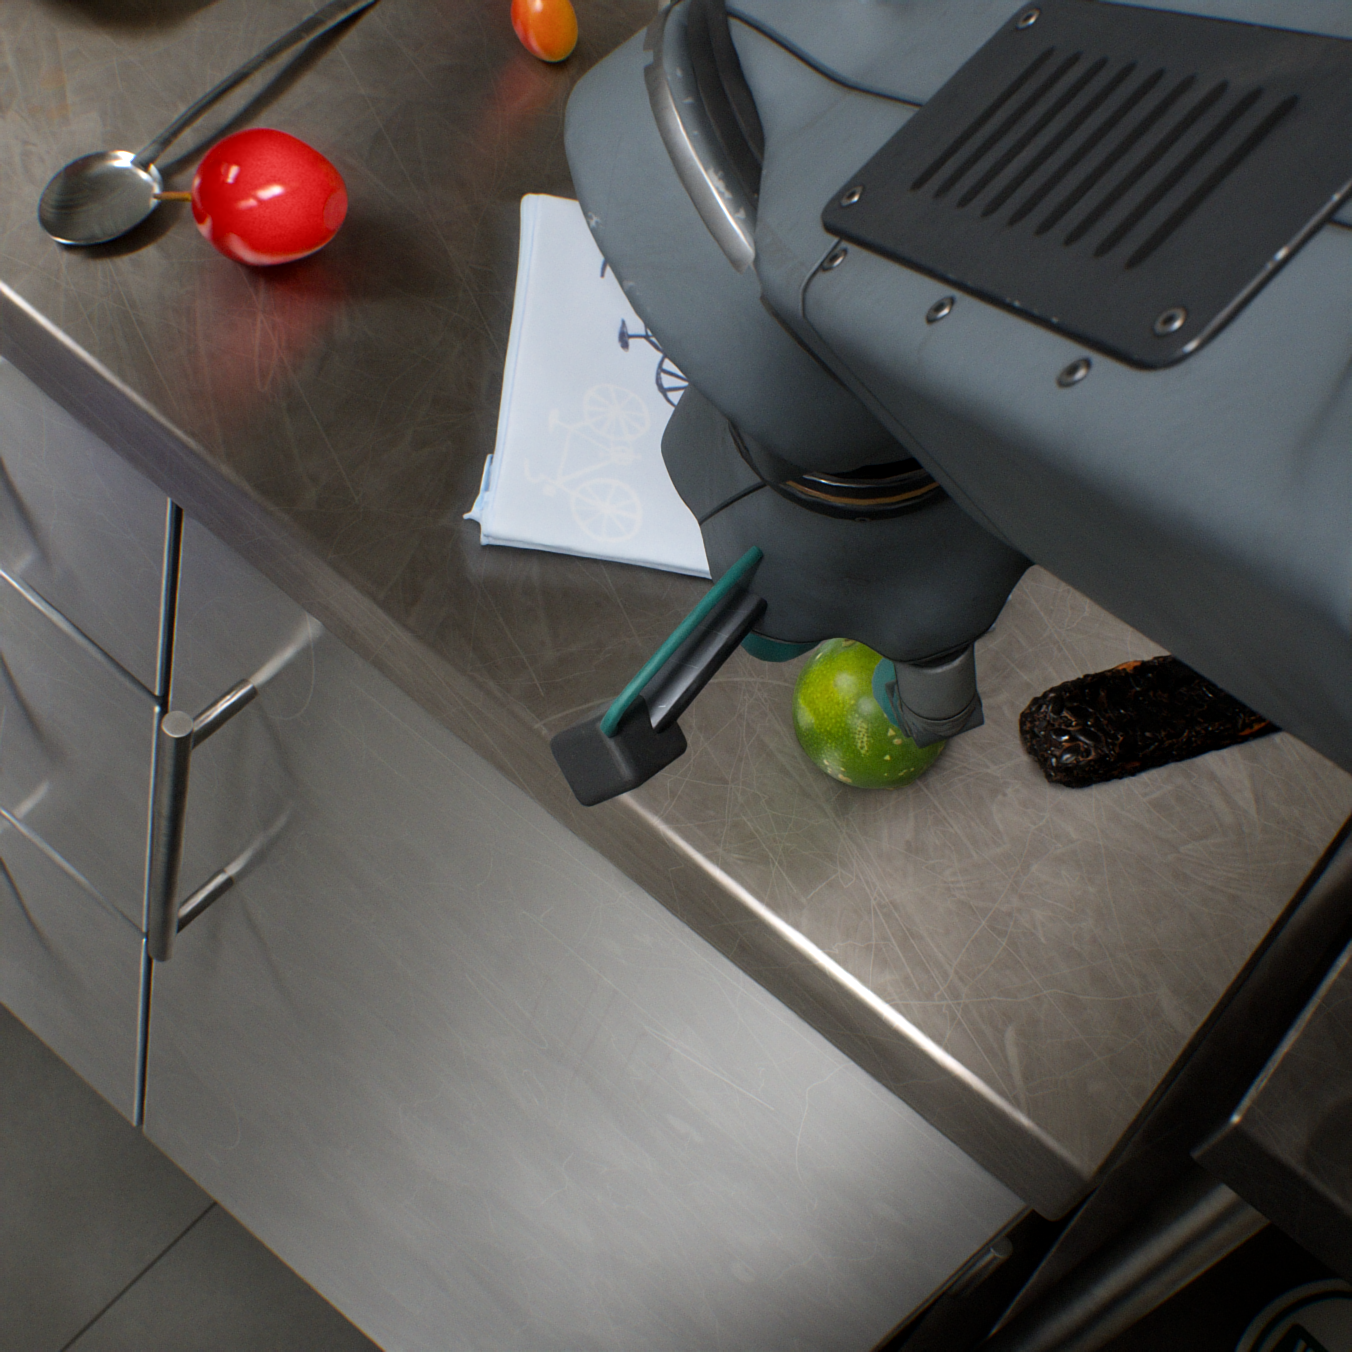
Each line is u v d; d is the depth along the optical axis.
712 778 0.761
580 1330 1.109
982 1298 1.444
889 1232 0.838
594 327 0.848
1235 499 0.189
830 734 0.736
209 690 0.925
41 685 1.041
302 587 0.798
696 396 0.494
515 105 0.924
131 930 1.170
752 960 0.758
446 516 0.797
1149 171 0.235
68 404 0.828
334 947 1.006
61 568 0.947
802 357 0.342
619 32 0.966
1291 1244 1.090
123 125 0.869
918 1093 0.742
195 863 1.051
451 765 0.831
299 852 0.967
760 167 0.334
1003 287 0.241
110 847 1.112
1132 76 0.253
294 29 0.909
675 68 0.342
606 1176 0.971
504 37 0.947
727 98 0.337
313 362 0.822
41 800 1.135
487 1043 0.964
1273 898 0.786
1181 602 0.228
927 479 0.436
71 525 0.915
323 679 0.854
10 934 1.310
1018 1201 0.765
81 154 0.855
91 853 1.135
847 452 0.364
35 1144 1.538
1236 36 0.241
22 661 1.038
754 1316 0.964
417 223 0.874
